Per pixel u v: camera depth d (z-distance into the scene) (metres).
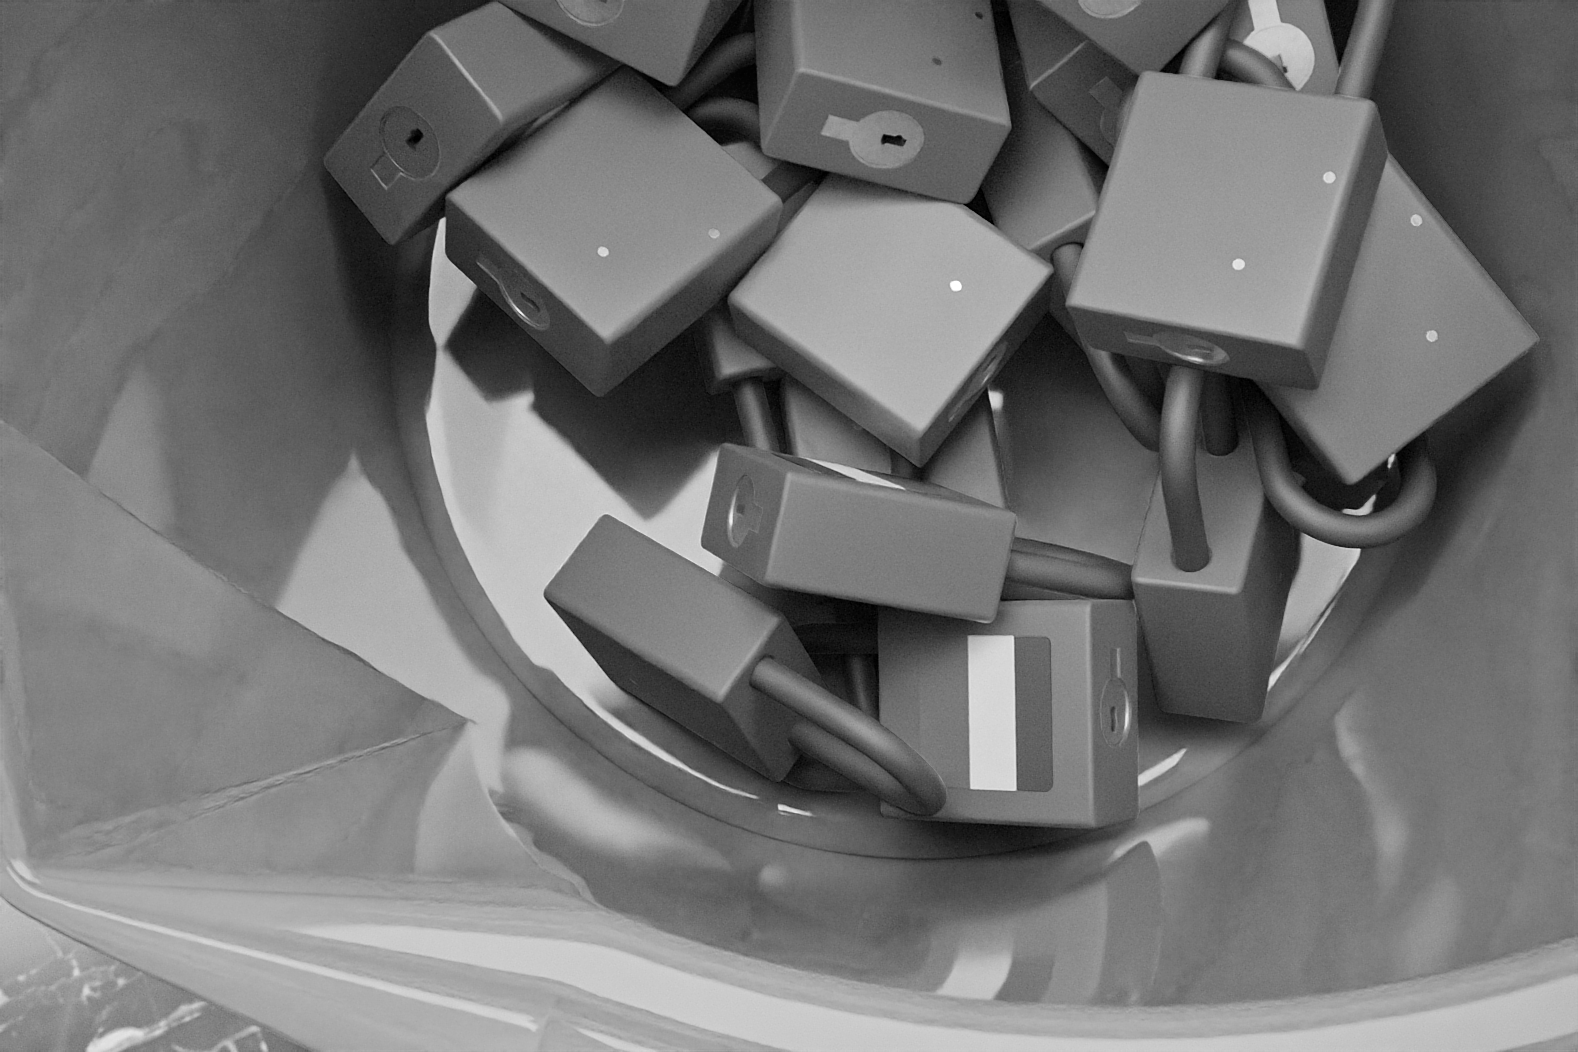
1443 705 0.325
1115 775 0.378
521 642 0.429
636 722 0.427
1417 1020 0.166
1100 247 0.349
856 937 0.214
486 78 0.353
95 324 0.247
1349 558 0.432
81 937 0.170
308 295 0.372
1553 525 0.343
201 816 0.202
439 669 0.325
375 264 0.420
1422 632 0.376
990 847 0.420
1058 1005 0.170
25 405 0.201
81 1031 0.424
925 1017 0.167
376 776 0.236
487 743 0.286
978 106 0.366
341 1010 0.165
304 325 0.366
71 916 0.170
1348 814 0.293
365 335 0.413
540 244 0.360
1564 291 0.372
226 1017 0.424
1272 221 0.340
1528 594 0.334
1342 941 0.199
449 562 0.430
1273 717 0.423
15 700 0.177
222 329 0.311
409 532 0.405
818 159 0.371
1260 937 0.214
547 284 0.357
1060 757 0.374
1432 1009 0.166
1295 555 0.432
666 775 0.424
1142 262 0.346
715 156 0.373
